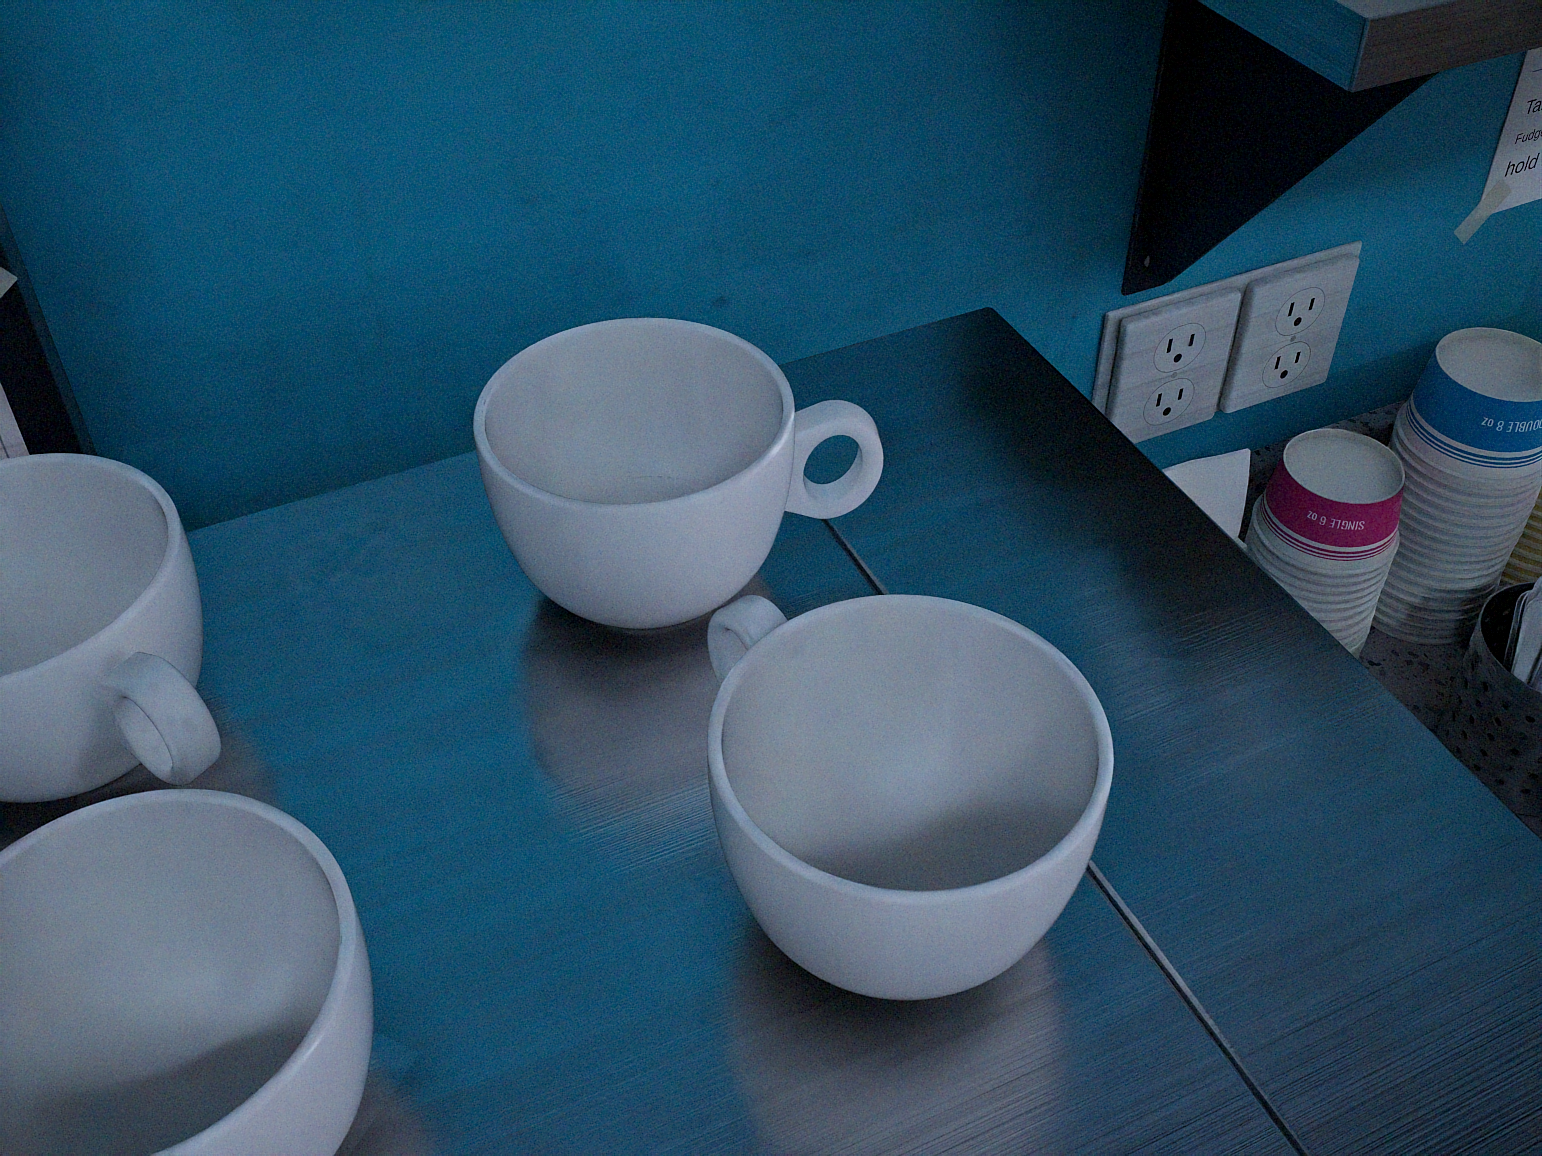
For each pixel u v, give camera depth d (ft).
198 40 1.827
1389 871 1.409
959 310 2.646
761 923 1.252
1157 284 2.796
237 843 1.221
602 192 2.199
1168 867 1.416
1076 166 2.556
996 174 2.492
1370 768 1.500
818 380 1.985
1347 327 3.147
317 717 1.563
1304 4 1.622
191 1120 1.214
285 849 1.197
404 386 2.258
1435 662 3.224
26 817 1.471
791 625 1.324
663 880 1.412
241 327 2.086
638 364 1.706
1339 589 2.985
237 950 1.284
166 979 1.277
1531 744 2.795
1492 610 2.939
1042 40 2.364
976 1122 1.233
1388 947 1.349
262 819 1.181
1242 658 1.612
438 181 2.078
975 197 2.504
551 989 1.328
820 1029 1.297
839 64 2.235
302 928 1.251
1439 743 1.523
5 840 1.450
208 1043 1.264
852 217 2.421
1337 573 2.951
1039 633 1.642
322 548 1.754
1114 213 2.661
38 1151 1.161
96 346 2.012
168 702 1.309
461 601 1.687
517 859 1.430
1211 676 1.593
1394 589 3.218
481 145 2.072
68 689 1.317
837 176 2.359
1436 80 2.802
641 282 2.325
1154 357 2.876
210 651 1.634
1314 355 3.087
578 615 1.598
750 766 1.355
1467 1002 1.307
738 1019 1.305
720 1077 1.265
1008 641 1.332
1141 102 2.529
